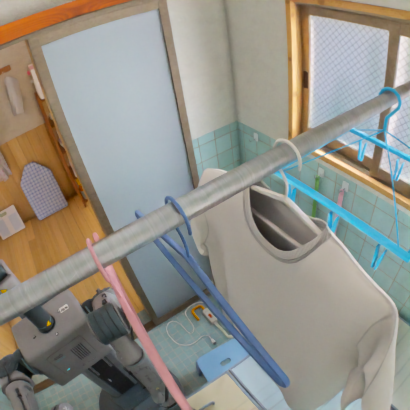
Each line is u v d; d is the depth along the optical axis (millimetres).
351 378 516
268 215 596
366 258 1316
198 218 732
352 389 477
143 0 999
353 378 511
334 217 1385
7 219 2914
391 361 390
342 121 448
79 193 3032
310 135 424
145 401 1553
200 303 2180
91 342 947
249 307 740
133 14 1014
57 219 3064
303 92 1248
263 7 1098
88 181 1269
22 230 3006
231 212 582
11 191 2860
